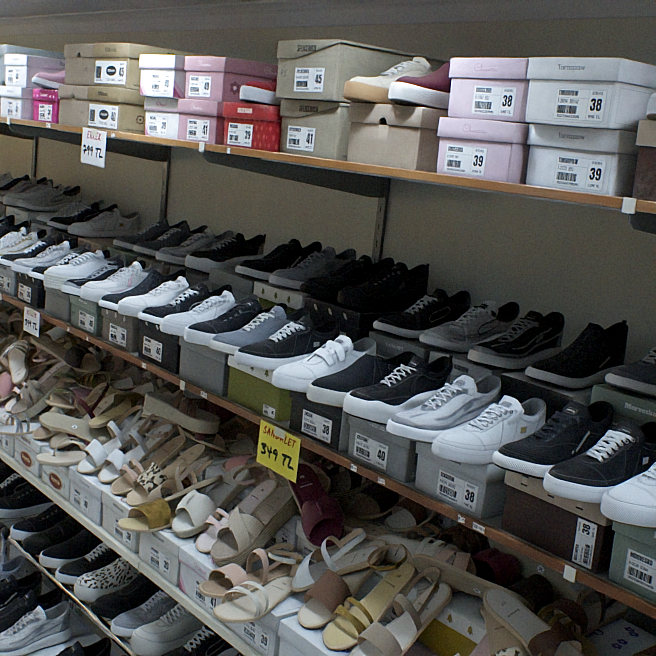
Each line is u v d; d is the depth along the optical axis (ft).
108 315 9.469
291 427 7.325
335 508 7.394
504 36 8.143
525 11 7.922
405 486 6.316
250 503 8.069
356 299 7.843
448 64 6.473
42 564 9.688
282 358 7.375
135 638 8.281
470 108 5.924
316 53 6.955
